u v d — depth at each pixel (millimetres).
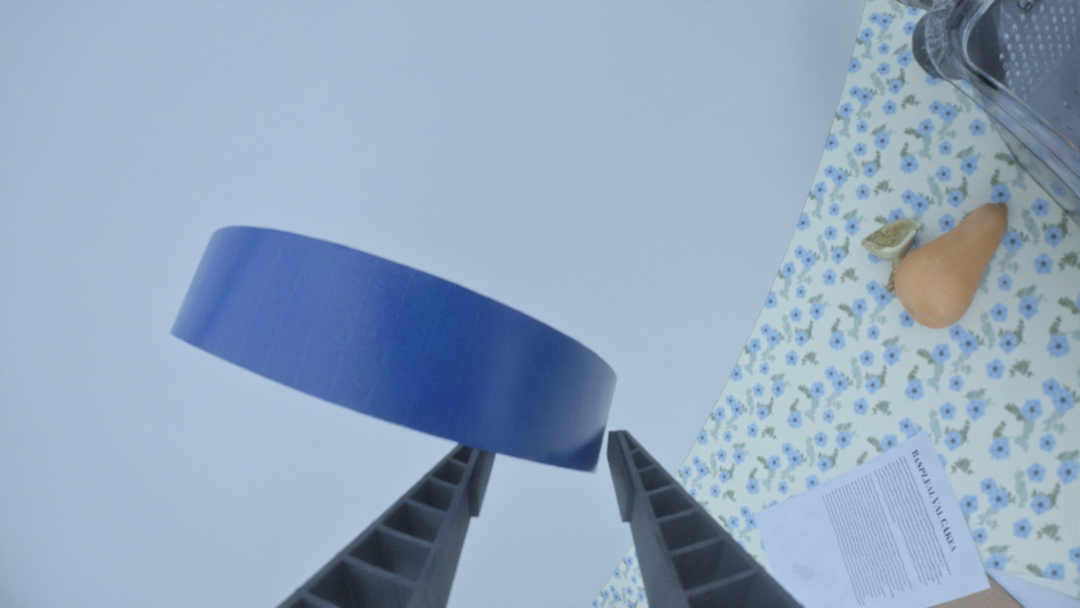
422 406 64
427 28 217
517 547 461
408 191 255
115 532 246
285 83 198
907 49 305
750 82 322
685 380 447
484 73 242
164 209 194
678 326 405
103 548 244
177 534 274
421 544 62
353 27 200
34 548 210
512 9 230
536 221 299
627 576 574
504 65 244
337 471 317
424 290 68
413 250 272
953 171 277
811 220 409
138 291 202
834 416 364
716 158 341
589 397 88
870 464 323
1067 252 192
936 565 243
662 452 491
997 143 240
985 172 251
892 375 319
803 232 417
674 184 334
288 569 340
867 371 342
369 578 54
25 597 216
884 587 276
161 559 275
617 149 301
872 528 303
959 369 266
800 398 401
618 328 373
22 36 114
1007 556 197
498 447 69
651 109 297
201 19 162
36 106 133
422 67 226
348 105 219
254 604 342
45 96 134
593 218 317
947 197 283
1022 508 198
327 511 330
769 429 427
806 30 322
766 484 417
